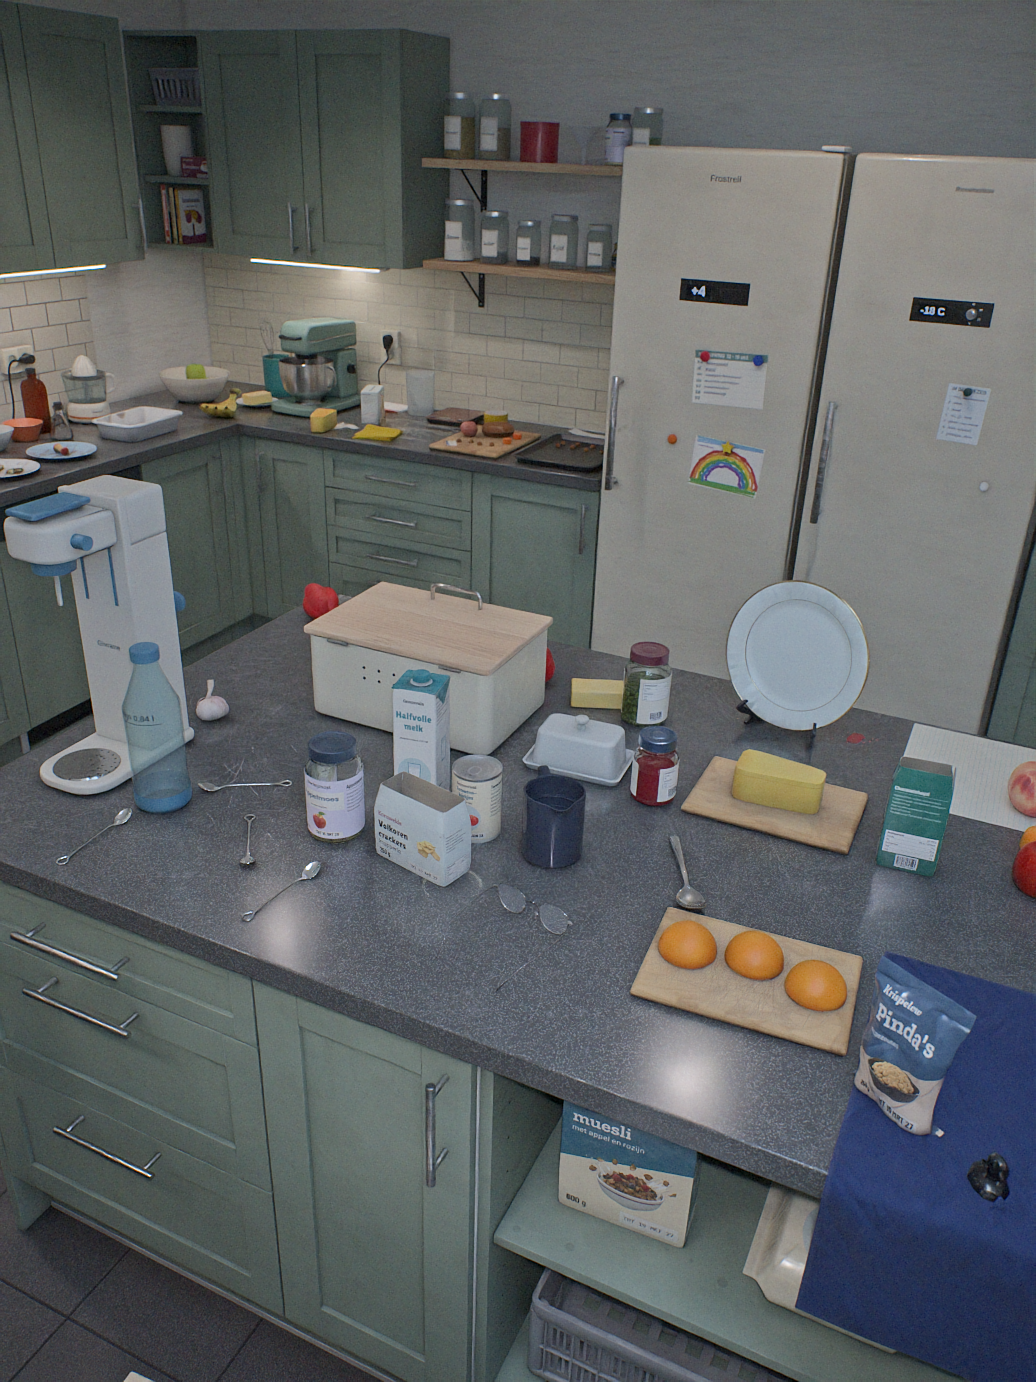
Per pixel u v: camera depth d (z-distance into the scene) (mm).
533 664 1948
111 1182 1842
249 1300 1911
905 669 3237
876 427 3008
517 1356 1693
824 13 3249
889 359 2927
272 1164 1595
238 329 4569
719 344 3103
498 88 3740
